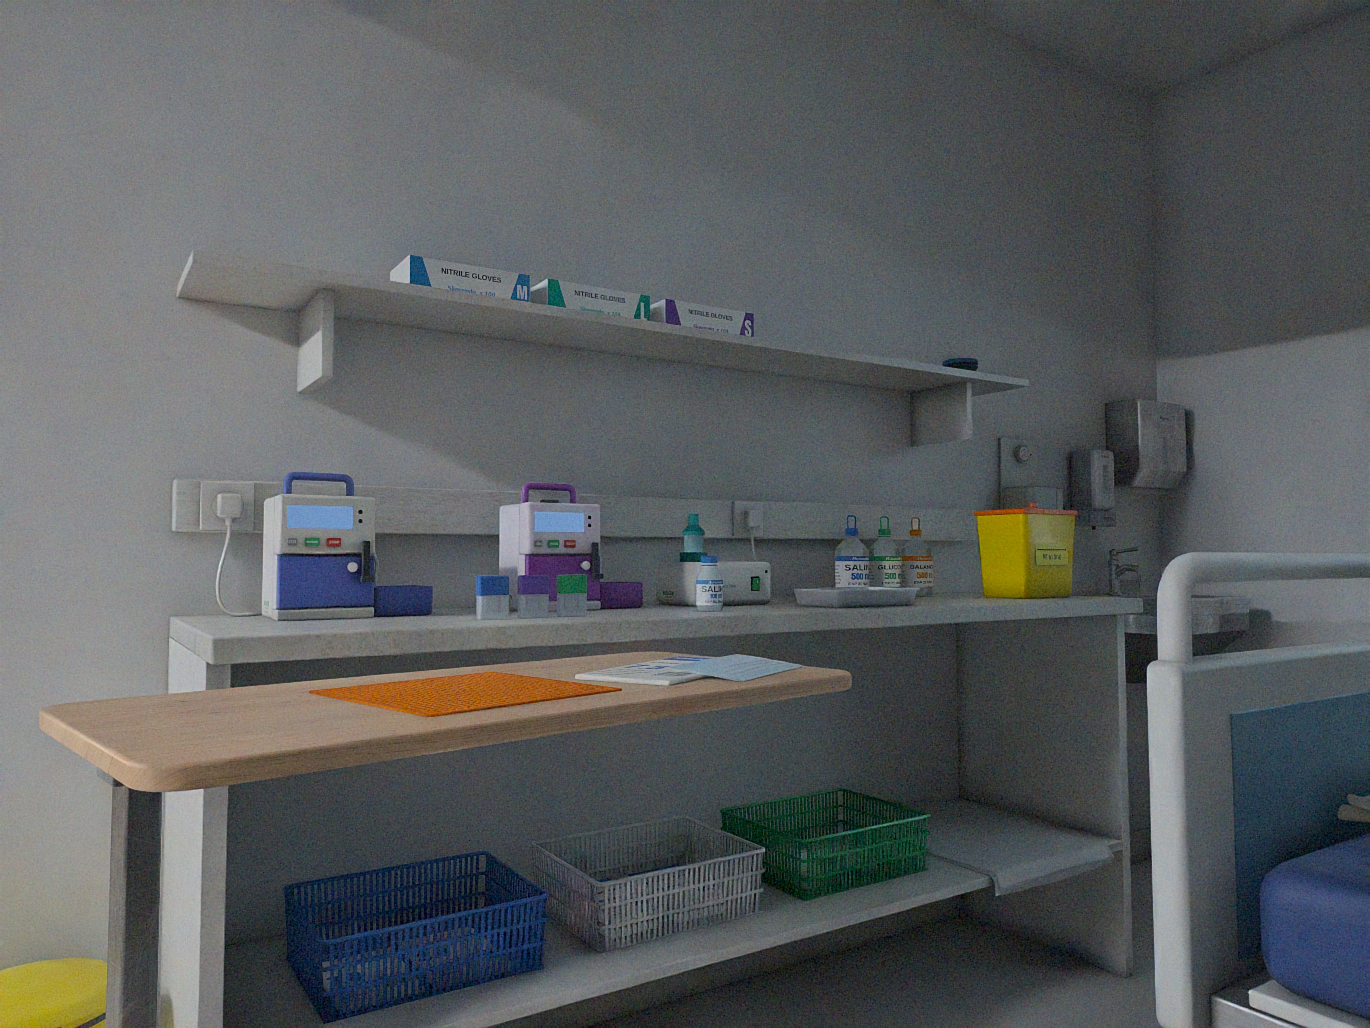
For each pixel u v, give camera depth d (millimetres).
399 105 1917
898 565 2373
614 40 2195
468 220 1985
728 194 2354
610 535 2080
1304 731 1153
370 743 756
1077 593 3015
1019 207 2962
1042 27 2925
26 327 1566
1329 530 2867
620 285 2177
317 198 1823
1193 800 1021
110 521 1618
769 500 2384
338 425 1827
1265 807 1097
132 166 1658
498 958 1542
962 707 2702
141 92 1670
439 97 1963
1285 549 2968
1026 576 2253
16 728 1537
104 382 1622
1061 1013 2101
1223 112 3161
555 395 2077
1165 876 1022
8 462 1545
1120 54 3084
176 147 1696
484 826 1951
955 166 2810
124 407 1636
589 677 1115
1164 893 1022
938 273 2752
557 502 1834
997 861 2120
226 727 809
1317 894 940
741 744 2308
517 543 1776
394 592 1621
